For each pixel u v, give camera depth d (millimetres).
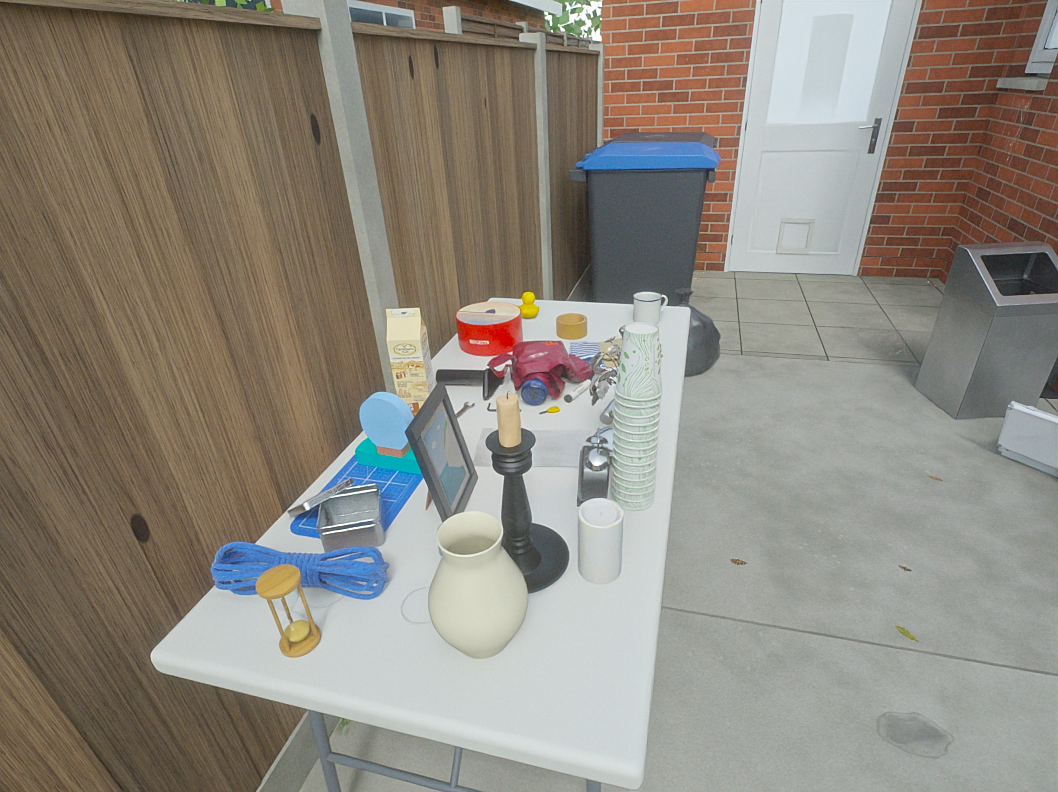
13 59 676
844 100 3875
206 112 941
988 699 1475
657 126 4218
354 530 958
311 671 784
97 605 839
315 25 1152
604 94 4203
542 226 2978
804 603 1761
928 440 2474
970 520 2041
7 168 680
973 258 2443
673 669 1587
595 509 880
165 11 838
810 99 3920
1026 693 1485
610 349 1061
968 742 1386
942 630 1657
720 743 1409
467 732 706
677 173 2977
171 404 927
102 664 854
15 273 699
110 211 802
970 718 1435
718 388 2951
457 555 694
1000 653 1586
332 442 1370
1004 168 3449
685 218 3088
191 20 898
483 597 718
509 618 737
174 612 973
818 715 1458
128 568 880
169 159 885
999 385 2520
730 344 3406
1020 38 3416
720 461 2408
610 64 4101
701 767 1363
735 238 4462
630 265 3285
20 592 737
